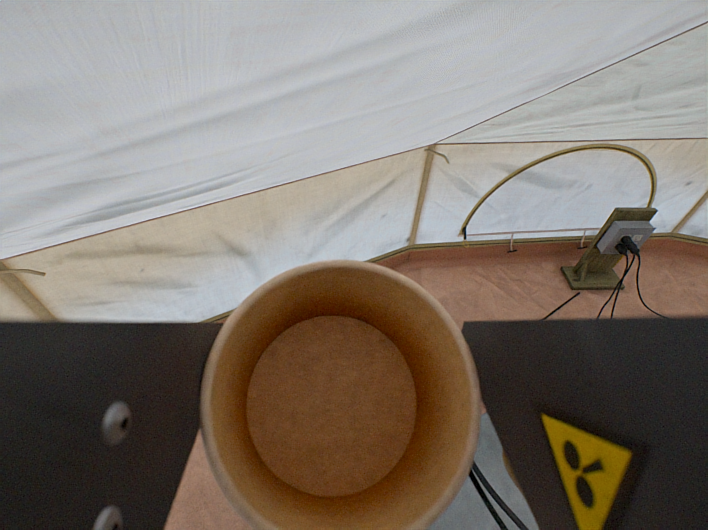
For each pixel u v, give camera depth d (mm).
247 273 1202
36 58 110
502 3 157
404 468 119
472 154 1247
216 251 1081
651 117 911
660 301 1519
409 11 141
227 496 85
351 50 162
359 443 127
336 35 144
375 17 138
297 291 118
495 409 95
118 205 437
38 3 89
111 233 889
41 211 348
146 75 137
